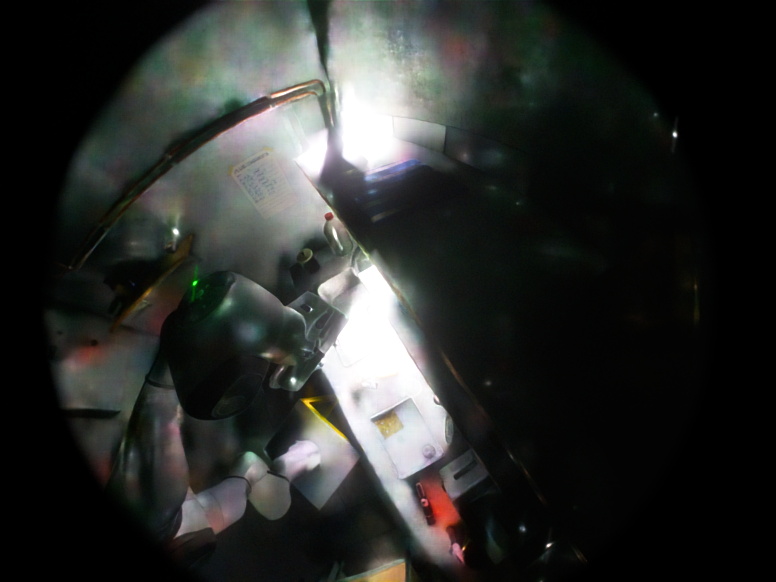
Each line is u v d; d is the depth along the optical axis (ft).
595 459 0.214
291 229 2.942
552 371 0.329
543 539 0.808
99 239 0.954
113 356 1.289
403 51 0.630
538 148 0.512
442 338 0.444
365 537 2.760
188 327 0.342
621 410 0.169
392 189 0.768
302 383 1.057
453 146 0.889
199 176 1.495
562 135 0.399
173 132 0.980
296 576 2.054
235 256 2.641
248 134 1.506
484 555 0.949
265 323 0.537
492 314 0.452
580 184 0.442
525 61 0.311
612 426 0.188
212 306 0.377
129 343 1.813
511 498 0.917
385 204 0.703
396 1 0.384
